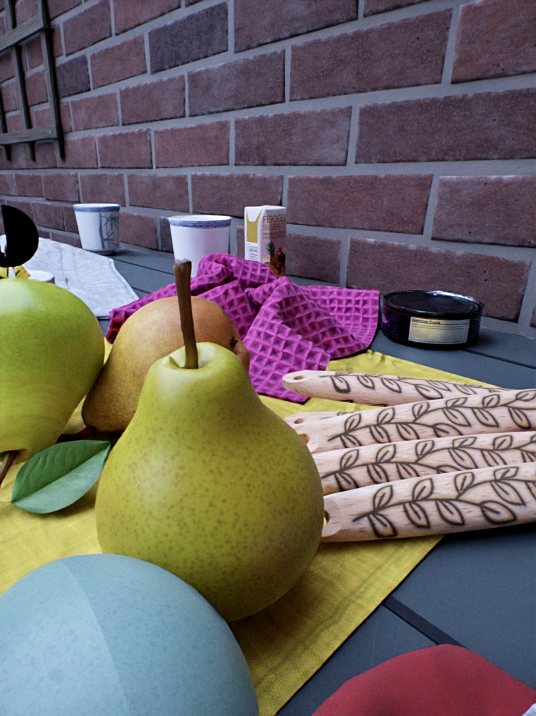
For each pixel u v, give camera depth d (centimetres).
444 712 11.5
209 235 59.8
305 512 13.8
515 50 43.2
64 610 8.7
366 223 58.7
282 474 13.6
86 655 7.9
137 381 23.0
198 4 71.5
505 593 16.8
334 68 57.1
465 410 23.7
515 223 46.4
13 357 20.8
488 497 19.1
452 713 11.5
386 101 53.5
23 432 20.7
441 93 49.0
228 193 75.5
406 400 25.7
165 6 76.7
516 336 44.7
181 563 12.6
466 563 18.1
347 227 60.9
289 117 63.6
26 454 21.4
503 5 43.1
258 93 66.5
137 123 90.1
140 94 86.9
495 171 47.0
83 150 107.8
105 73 94.2
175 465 12.9
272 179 68.1
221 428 13.1
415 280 55.6
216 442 13.0
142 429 13.5
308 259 66.8
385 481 21.0
